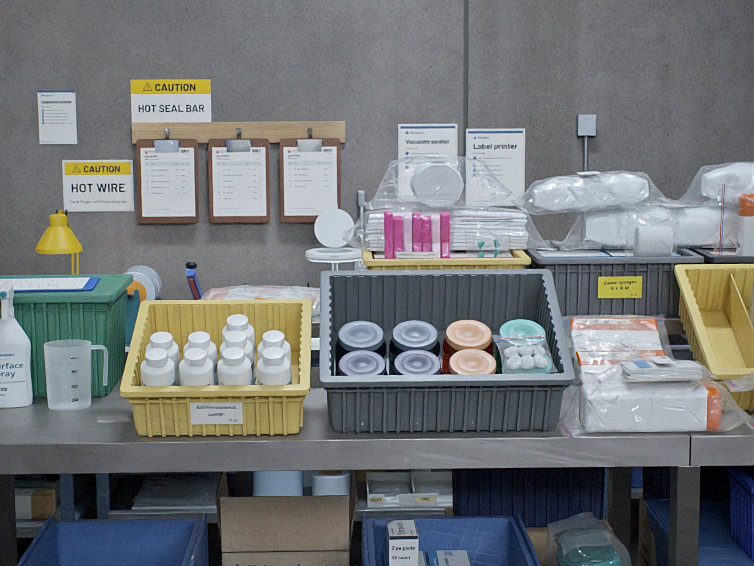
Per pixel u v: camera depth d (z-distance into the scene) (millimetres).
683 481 3142
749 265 3608
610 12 5516
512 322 3246
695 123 5583
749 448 3130
